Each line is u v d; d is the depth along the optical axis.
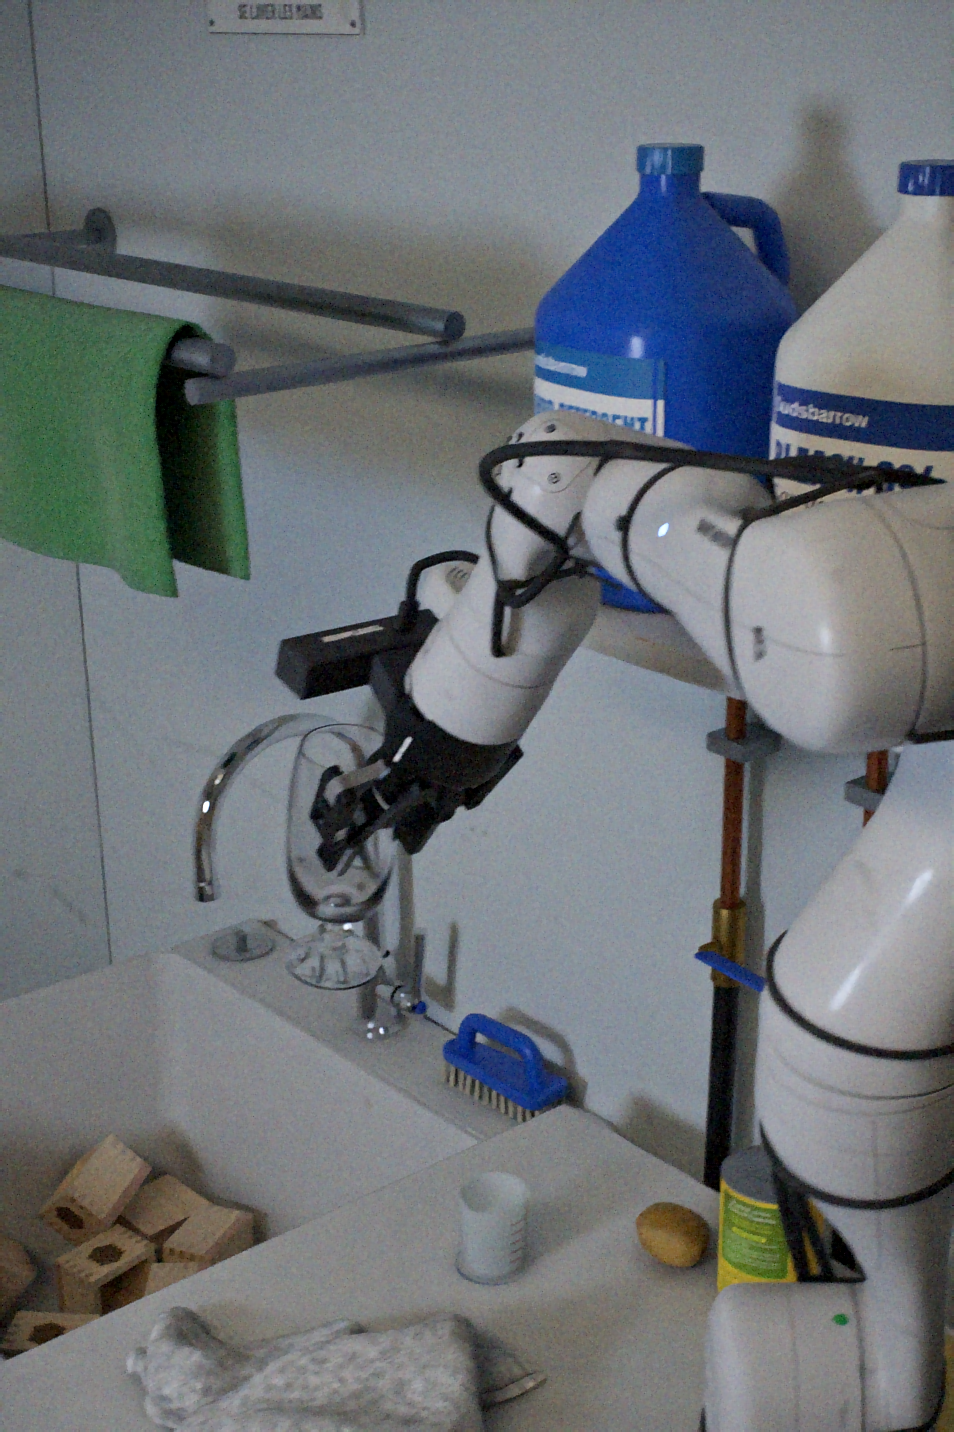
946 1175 0.841
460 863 1.969
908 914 0.780
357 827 1.209
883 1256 0.862
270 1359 1.384
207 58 1.979
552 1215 1.593
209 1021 2.184
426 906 2.032
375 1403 1.302
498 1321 1.468
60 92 2.210
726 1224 1.460
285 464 2.041
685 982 1.751
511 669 1.078
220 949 2.204
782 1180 0.952
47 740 2.476
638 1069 1.830
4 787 2.455
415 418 1.858
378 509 1.936
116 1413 1.380
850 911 0.798
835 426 1.163
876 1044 0.791
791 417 1.188
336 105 1.839
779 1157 0.862
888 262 1.159
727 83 1.478
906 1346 0.895
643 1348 1.436
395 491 1.908
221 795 1.833
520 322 1.715
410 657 1.200
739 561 0.736
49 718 2.470
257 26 1.898
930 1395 0.909
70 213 2.254
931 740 0.708
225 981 2.148
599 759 1.770
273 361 2.014
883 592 0.685
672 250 1.287
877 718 0.697
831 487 0.740
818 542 0.695
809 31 1.409
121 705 2.436
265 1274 1.526
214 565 1.476
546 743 1.822
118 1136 2.234
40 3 2.198
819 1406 0.918
